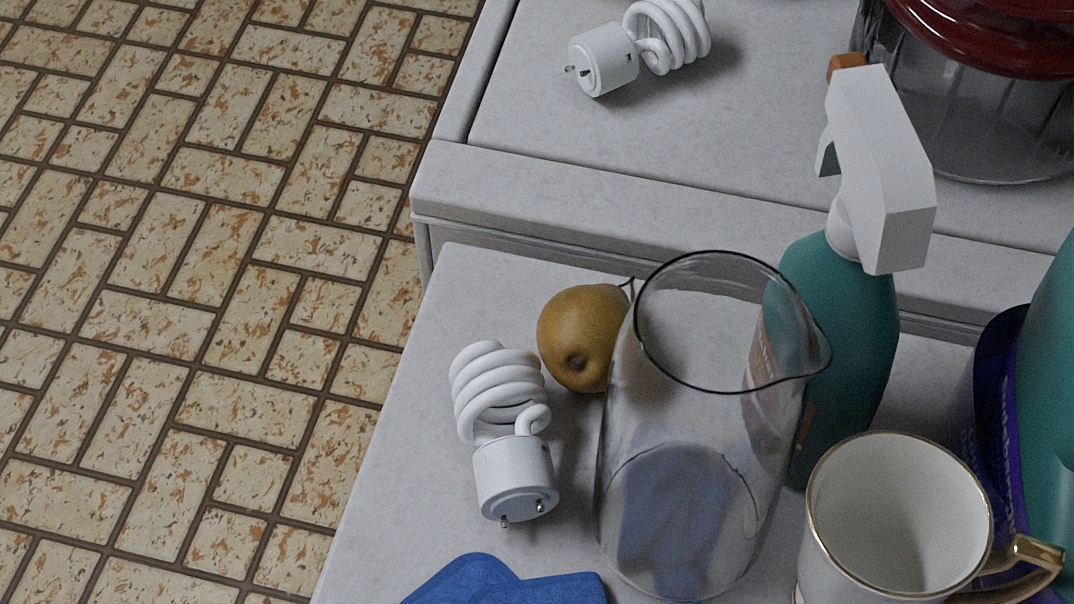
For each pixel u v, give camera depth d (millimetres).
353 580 697
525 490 676
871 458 619
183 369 1858
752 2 955
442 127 887
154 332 1896
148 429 1802
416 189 855
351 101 2160
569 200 848
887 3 795
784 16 946
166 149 2104
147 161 2090
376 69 2202
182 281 1949
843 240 575
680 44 875
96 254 1982
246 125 2132
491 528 713
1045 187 849
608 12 952
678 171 862
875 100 551
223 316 1911
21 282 1953
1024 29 747
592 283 808
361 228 2003
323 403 1822
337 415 1810
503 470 679
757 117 889
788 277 632
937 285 803
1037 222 832
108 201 2042
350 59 2217
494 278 812
